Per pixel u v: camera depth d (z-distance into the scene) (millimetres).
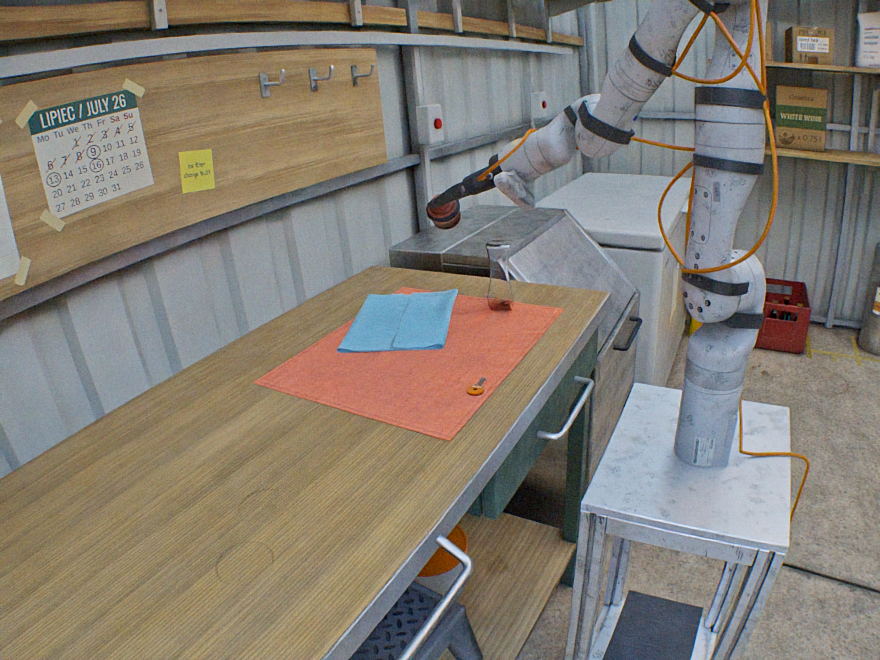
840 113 2332
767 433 839
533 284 1234
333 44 1202
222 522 609
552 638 1333
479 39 1770
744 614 697
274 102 1082
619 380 1611
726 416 748
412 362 942
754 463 778
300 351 1023
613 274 1681
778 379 2346
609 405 1533
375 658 919
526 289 1210
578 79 2934
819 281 2723
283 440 761
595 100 791
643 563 1528
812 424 1999
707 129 611
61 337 833
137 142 833
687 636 1026
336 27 1277
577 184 2532
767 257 2832
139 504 640
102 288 879
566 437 1440
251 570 539
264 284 1221
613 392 1555
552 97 2652
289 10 1099
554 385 886
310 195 1262
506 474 785
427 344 986
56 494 656
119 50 758
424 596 1052
